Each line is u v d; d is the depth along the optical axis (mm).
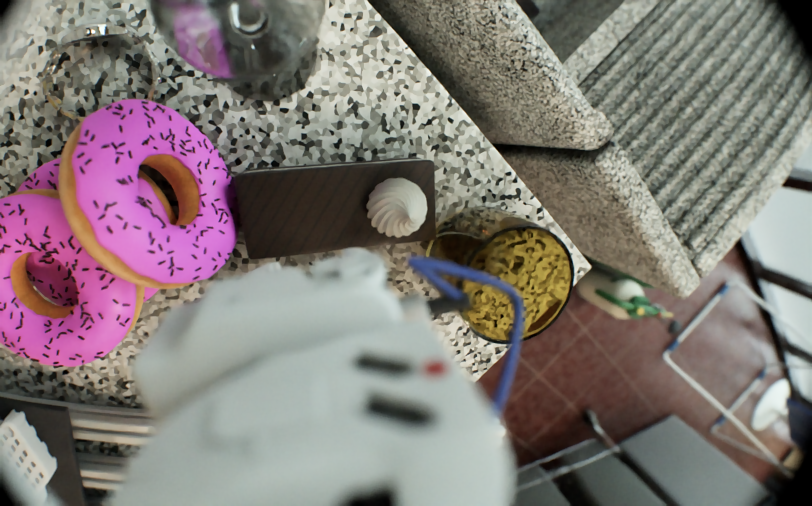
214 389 74
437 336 83
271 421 63
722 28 455
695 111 447
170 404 90
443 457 56
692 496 1399
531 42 307
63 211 167
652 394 1725
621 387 1660
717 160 426
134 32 224
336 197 239
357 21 250
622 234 423
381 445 57
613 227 428
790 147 404
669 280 417
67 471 268
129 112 184
